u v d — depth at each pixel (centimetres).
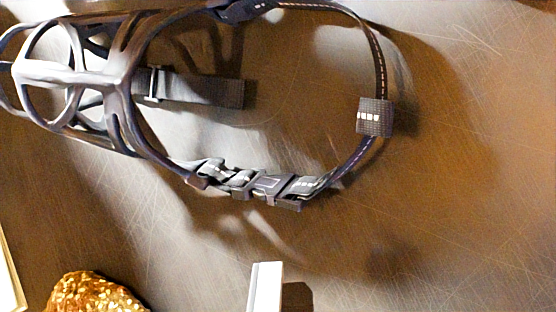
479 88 31.2
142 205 43.4
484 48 31.0
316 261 36.2
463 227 31.7
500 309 30.7
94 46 41.7
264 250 38.1
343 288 35.3
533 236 29.9
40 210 49.3
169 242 42.1
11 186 51.3
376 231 34.2
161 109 42.3
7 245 51.7
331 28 35.5
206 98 38.1
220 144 39.8
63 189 47.8
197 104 40.7
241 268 39.0
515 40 30.2
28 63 34.8
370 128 31.1
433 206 32.5
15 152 50.9
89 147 46.1
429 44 32.5
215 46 39.9
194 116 40.8
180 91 39.0
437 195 32.4
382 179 34.0
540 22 29.6
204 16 40.3
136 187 43.7
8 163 51.4
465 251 31.7
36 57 49.4
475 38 31.3
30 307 50.2
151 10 36.5
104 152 45.3
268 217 37.9
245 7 36.3
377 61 31.9
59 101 47.9
